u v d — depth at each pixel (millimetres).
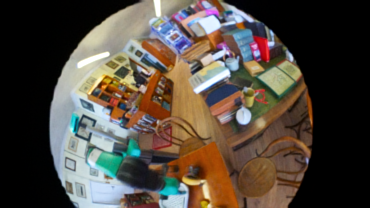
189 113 1794
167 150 1860
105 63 1679
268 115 275
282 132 480
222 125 476
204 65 577
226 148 1041
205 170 472
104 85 1566
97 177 1447
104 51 1094
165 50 3790
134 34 1797
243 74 441
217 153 464
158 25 385
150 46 2628
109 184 1719
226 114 388
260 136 707
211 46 558
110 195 1537
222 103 326
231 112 376
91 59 562
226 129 449
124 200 1130
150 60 4339
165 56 3586
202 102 1647
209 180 425
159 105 1942
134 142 682
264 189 271
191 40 880
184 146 1011
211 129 1316
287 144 380
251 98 296
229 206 261
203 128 1429
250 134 340
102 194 1283
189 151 936
